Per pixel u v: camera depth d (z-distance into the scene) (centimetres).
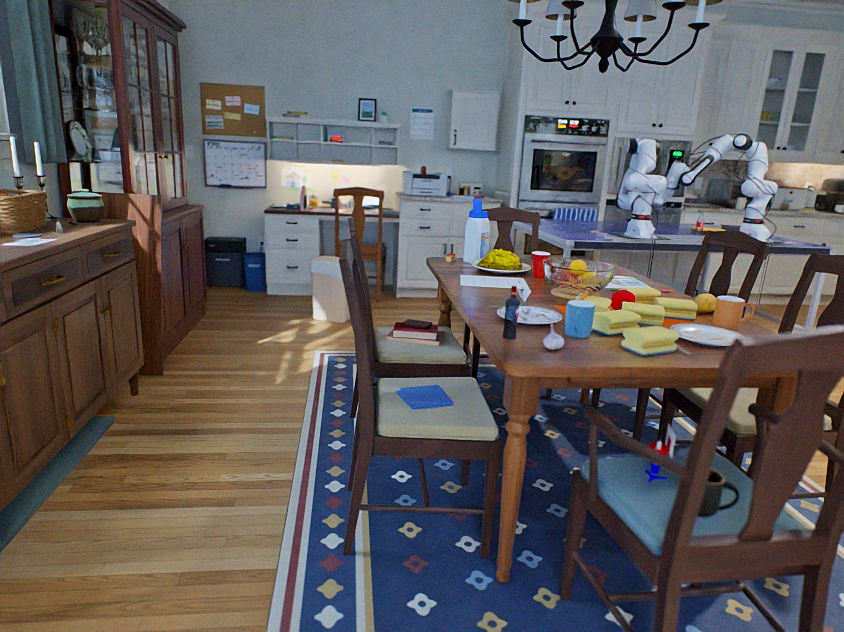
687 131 513.2
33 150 272.4
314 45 516.1
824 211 578.7
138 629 156.0
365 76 528.1
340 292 435.8
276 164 539.8
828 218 554.7
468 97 522.7
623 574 185.2
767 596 178.7
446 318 291.1
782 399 169.9
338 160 521.6
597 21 479.1
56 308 208.5
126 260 273.8
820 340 103.9
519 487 169.1
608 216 524.1
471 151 557.6
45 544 186.8
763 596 178.6
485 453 178.5
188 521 201.6
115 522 199.2
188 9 496.8
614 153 509.8
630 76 495.3
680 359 157.5
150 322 321.6
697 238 386.6
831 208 581.5
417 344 252.3
